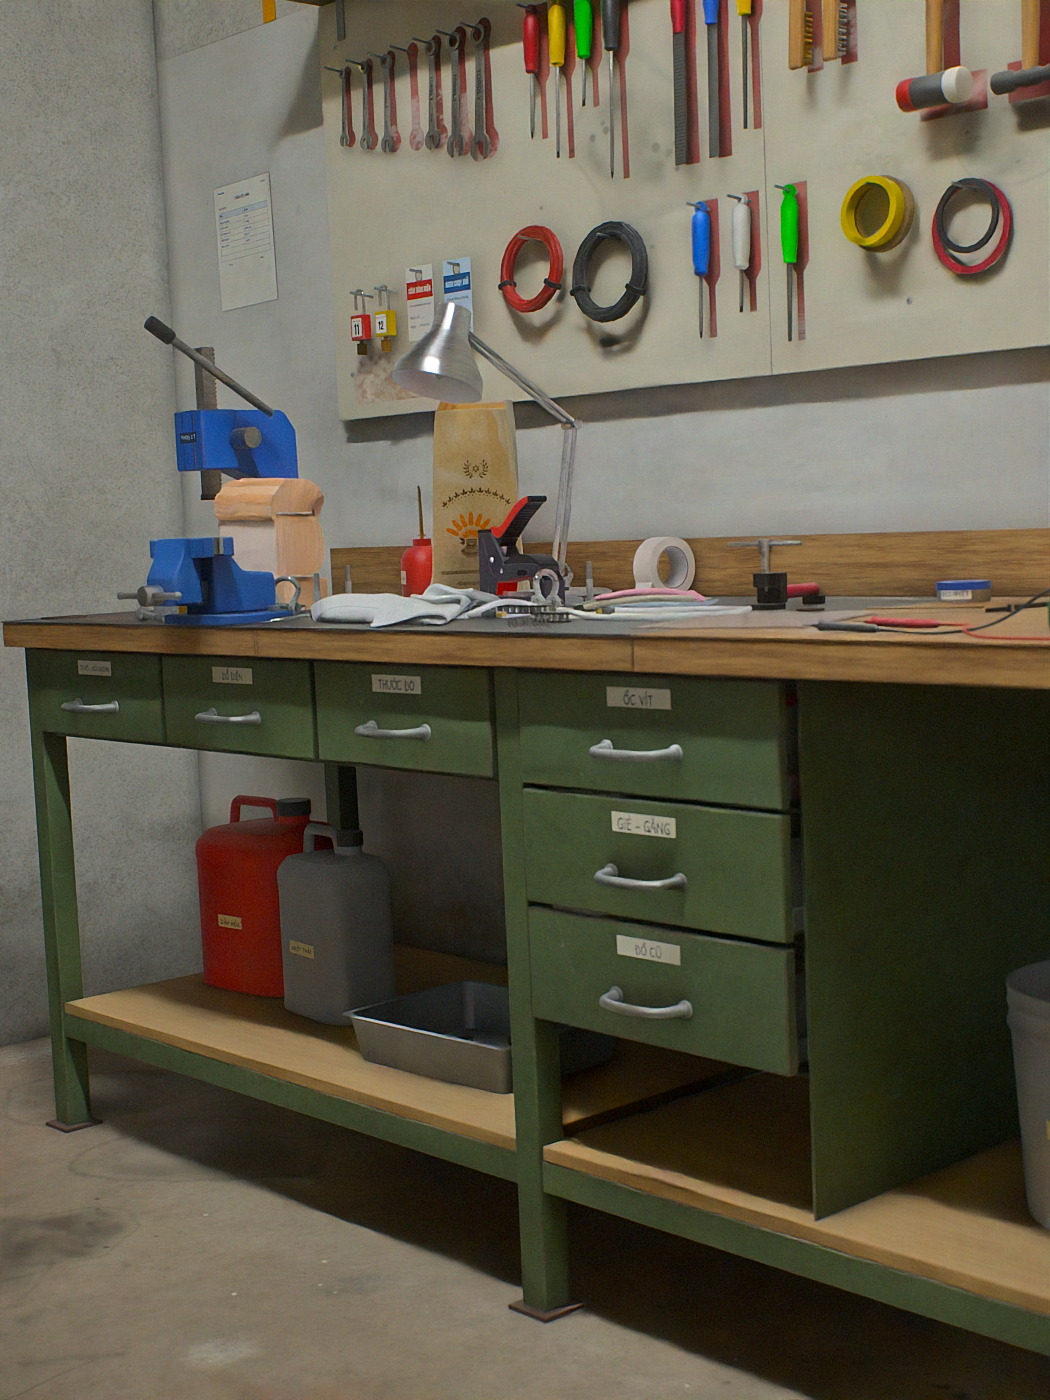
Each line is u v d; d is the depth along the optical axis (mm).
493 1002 3026
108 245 4027
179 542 2829
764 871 2142
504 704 2438
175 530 4158
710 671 2143
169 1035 3104
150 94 4079
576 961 2377
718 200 2966
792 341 2888
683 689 2205
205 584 2865
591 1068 2807
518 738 2425
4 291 3878
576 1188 2430
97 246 4011
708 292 2998
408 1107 2668
